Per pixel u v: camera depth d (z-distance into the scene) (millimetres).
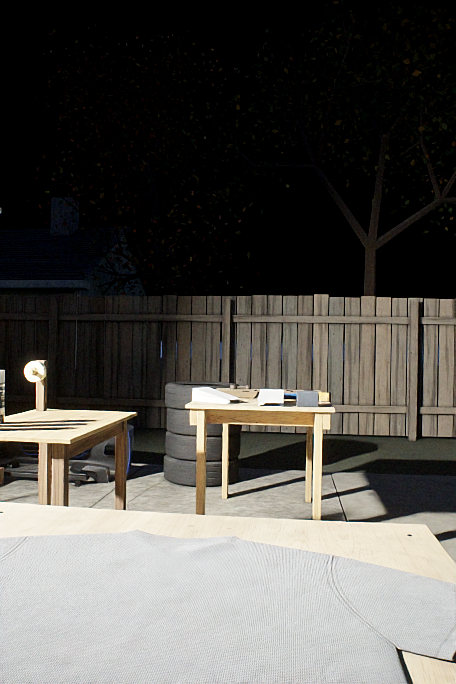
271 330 7079
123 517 898
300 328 7031
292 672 456
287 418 2814
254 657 480
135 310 7286
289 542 794
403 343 6886
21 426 2022
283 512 3573
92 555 716
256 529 851
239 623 542
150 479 4419
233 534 826
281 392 2914
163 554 725
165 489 4113
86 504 3664
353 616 558
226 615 559
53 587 614
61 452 1811
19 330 7473
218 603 586
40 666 455
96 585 624
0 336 7511
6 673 442
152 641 504
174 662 469
